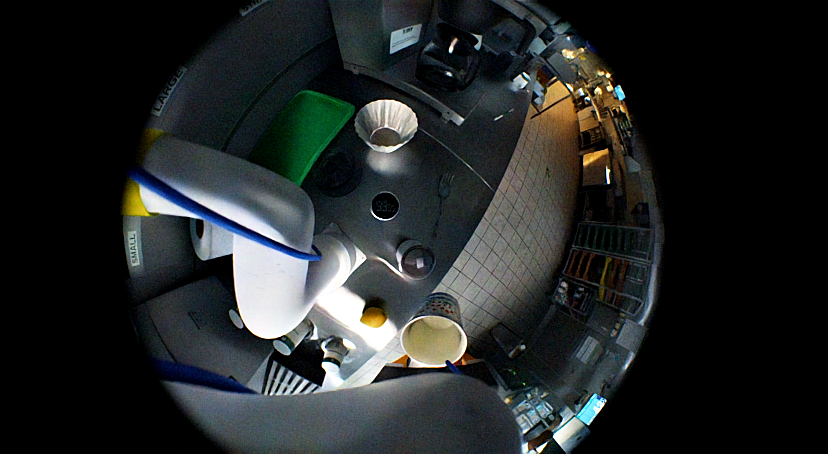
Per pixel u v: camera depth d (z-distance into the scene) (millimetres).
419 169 351
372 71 264
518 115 348
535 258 1474
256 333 82
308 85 282
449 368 108
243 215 58
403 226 364
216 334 178
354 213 351
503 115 339
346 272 290
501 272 1429
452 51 147
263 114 240
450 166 356
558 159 1358
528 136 1271
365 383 1494
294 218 92
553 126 1283
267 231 76
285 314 100
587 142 1203
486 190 371
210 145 149
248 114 193
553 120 1269
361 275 370
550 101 1210
